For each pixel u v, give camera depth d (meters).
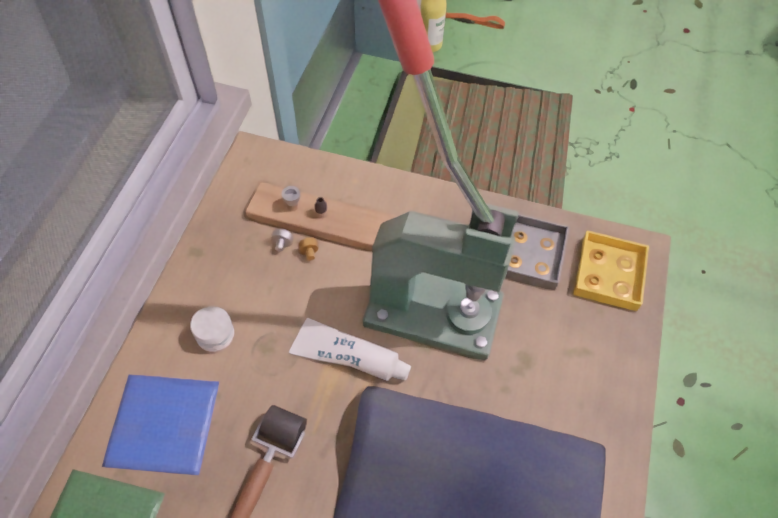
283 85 1.232
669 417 1.698
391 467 0.803
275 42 1.143
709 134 2.186
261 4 1.049
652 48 2.390
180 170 0.845
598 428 0.863
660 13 2.487
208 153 0.867
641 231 1.021
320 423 0.861
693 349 1.795
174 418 0.858
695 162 2.125
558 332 0.932
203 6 0.899
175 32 0.805
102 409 0.865
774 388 1.742
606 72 2.324
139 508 0.803
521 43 2.392
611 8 2.496
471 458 0.795
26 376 0.694
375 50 2.321
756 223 2.008
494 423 0.831
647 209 2.028
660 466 1.634
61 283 0.724
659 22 2.461
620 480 0.830
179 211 0.820
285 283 0.964
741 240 1.976
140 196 0.815
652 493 1.601
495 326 0.912
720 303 1.867
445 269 0.795
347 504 0.803
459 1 2.502
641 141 2.166
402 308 0.911
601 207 2.029
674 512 1.580
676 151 2.147
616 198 2.047
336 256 0.989
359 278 0.971
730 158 2.136
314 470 0.830
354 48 2.341
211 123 0.893
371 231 0.989
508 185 2.011
